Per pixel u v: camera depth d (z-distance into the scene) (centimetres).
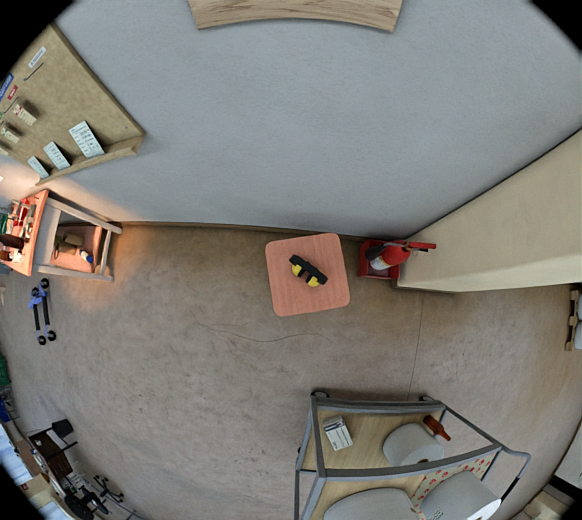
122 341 132.0
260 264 138.8
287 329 134.6
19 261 52.8
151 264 138.5
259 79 31.1
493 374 129.8
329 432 98.2
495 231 50.2
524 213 37.3
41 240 63.0
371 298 136.8
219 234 140.8
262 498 118.0
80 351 129.4
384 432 103.4
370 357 132.8
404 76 25.8
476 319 135.1
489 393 127.9
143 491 111.7
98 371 128.2
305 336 134.2
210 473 120.5
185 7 11.3
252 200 93.9
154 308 135.2
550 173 25.3
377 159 54.7
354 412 105.2
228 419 127.3
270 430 126.8
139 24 10.9
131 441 121.1
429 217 86.6
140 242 140.3
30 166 33.1
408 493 49.0
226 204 100.1
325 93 34.2
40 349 126.4
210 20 15.1
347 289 91.3
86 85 17.9
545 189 28.3
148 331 133.4
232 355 132.6
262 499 117.8
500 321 134.7
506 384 128.2
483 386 128.9
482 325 134.6
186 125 43.7
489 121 27.7
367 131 44.0
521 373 128.8
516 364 130.1
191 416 126.9
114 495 96.4
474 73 18.5
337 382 131.0
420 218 89.8
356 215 99.3
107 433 120.3
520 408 123.9
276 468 122.7
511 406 125.0
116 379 128.1
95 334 131.9
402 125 39.2
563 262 25.8
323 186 75.7
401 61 22.6
